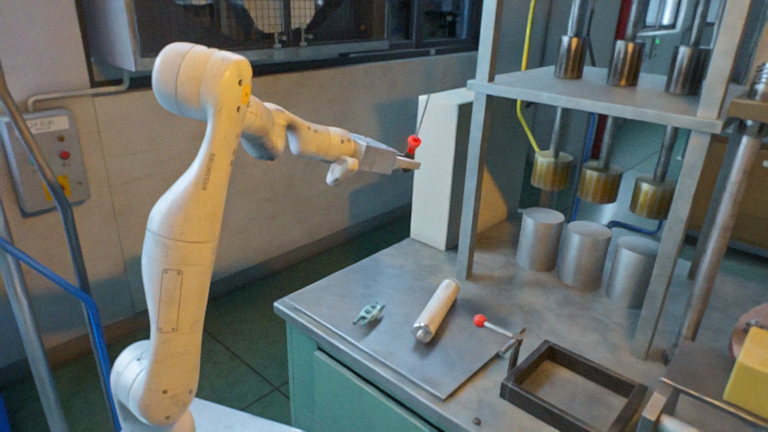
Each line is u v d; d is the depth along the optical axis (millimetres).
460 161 1441
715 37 4803
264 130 852
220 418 1040
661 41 7003
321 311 1212
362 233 3450
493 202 1662
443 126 1404
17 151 1757
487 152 1537
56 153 1849
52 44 1833
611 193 1257
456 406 962
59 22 1829
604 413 955
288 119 963
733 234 3171
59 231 2039
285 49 2214
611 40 4714
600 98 1031
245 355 2294
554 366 1073
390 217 3627
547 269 1438
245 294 2748
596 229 1348
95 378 2131
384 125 3294
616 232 3602
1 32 1714
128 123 2113
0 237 952
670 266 1006
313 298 1262
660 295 1035
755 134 864
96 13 1864
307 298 1261
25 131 929
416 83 3405
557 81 1217
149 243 654
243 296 2730
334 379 1173
